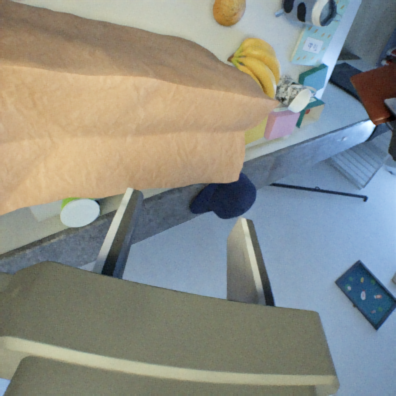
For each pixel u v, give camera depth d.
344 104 1.282
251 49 0.517
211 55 0.423
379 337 1.511
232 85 0.308
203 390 0.055
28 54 0.176
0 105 0.174
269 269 1.794
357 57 2.000
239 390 0.058
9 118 0.186
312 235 2.035
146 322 0.062
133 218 0.108
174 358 0.057
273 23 0.541
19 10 0.260
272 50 0.559
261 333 0.070
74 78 0.187
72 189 0.270
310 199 2.306
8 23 0.217
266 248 1.909
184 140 0.329
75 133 0.239
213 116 0.311
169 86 0.241
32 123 0.206
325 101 1.266
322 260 1.885
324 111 1.184
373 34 1.998
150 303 0.066
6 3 0.260
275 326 0.073
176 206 0.757
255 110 0.338
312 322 0.078
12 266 0.540
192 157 0.349
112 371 0.052
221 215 0.807
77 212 0.507
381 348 1.463
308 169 2.591
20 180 0.233
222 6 0.425
